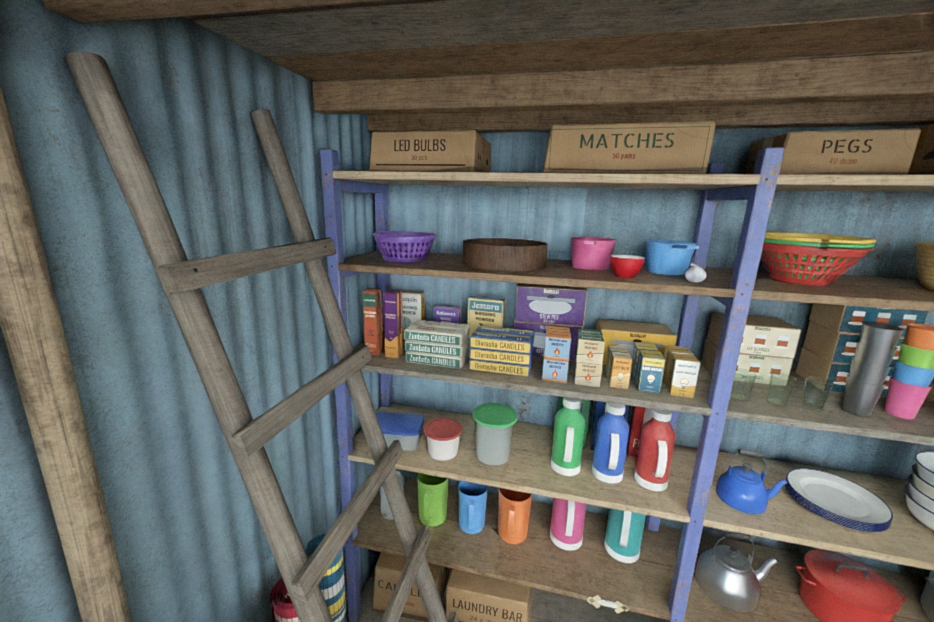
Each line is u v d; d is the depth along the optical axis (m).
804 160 1.017
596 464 1.360
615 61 0.918
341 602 1.199
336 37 0.824
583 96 0.989
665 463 1.241
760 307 1.392
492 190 1.512
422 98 1.077
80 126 0.617
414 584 1.623
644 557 1.518
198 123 0.807
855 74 0.864
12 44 0.544
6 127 0.496
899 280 1.228
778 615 1.323
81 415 0.599
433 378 1.297
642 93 0.959
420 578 1.154
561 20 0.720
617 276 1.159
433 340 1.329
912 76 0.845
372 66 0.996
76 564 0.624
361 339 1.593
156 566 0.803
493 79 1.026
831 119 1.160
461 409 1.766
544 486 1.321
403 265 1.271
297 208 0.964
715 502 1.274
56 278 0.604
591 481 1.351
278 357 1.100
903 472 1.418
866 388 1.078
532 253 1.226
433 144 1.183
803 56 0.870
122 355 0.701
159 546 0.803
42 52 0.569
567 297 1.379
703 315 1.442
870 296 0.989
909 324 1.091
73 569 0.628
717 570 1.360
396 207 1.613
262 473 0.707
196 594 0.908
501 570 1.446
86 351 0.655
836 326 1.207
